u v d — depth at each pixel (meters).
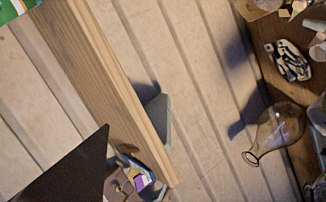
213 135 0.716
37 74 0.493
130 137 0.479
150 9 0.585
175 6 0.617
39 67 0.501
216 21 0.678
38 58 0.497
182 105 0.661
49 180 0.076
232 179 0.772
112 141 0.550
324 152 0.737
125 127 0.469
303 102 0.731
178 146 0.667
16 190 0.506
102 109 0.491
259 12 0.612
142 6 0.576
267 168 0.849
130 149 0.501
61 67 0.516
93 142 0.105
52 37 0.456
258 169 0.820
